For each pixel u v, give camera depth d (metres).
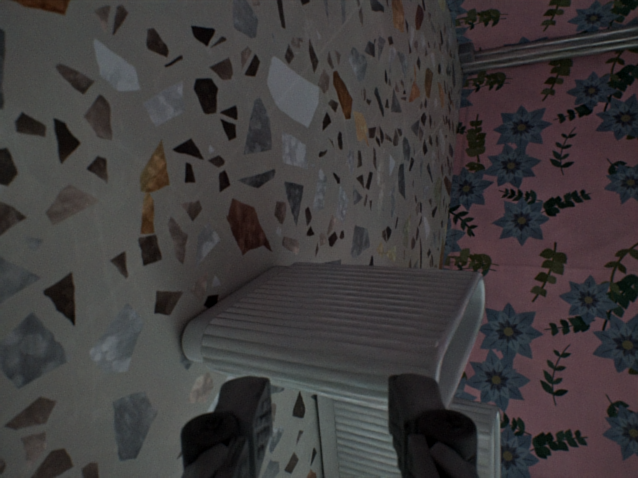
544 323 0.494
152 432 0.180
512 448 0.470
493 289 0.530
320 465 0.301
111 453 0.164
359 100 0.343
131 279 0.170
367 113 0.356
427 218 0.505
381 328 0.160
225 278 0.216
